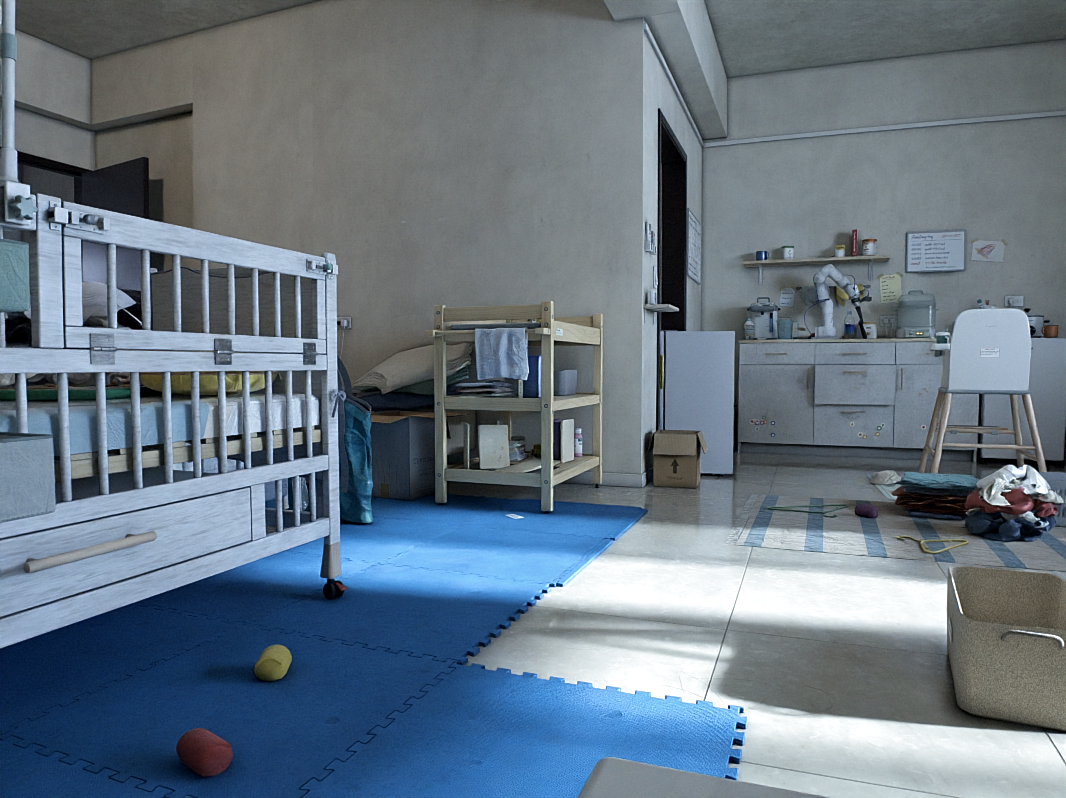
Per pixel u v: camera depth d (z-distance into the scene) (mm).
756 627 1752
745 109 5596
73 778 1060
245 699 1340
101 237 1269
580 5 3799
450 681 1429
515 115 3967
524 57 3930
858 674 1472
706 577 2177
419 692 1380
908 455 4932
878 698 1361
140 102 5004
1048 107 4845
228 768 1102
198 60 4788
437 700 1346
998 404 4622
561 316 3927
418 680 1434
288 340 1750
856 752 1168
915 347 4825
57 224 1185
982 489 2615
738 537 2677
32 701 1306
